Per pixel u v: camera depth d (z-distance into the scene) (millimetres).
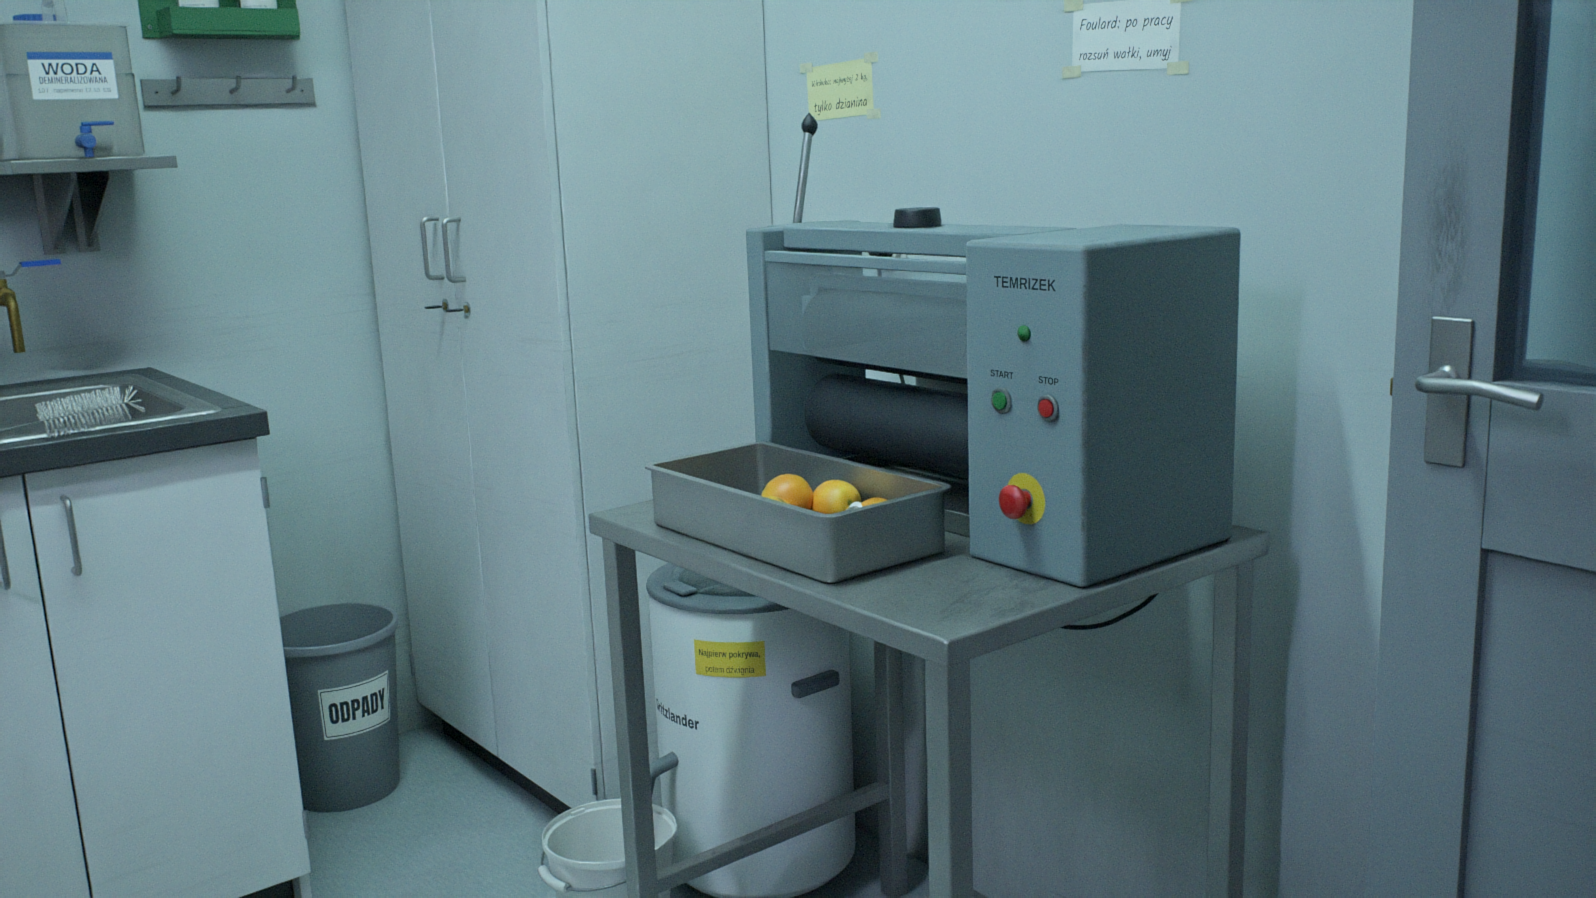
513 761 2784
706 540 1798
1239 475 1865
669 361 2478
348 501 3039
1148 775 2077
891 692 2334
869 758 2610
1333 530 1768
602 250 2363
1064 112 1998
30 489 2040
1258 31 1737
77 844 2152
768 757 2293
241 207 2813
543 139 2279
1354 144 1662
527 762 2732
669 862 2288
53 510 2063
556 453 2423
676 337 2480
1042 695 2225
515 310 2457
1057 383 1535
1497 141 1337
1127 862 2139
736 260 2535
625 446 2448
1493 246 1356
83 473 2080
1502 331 1375
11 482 2023
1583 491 1324
